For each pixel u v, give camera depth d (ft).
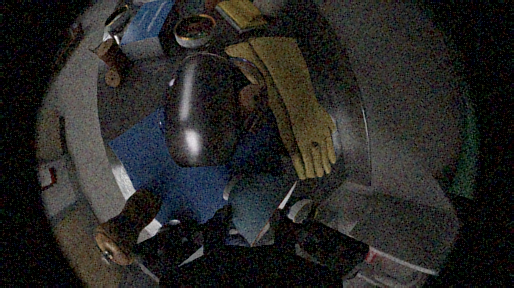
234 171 0.637
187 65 0.333
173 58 0.485
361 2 0.262
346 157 0.946
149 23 0.274
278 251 0.165
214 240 0.190
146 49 0.357
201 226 0.281
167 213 0.508
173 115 0.309
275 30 0.692
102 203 1.868
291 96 0.673
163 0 0.260
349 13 0.394
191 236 0.247
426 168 0.318
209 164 0.350
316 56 0.797
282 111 0.699
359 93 0.650
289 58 0.658
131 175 0.433
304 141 0.708
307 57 0.798
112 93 0.358
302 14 0.644
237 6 0.487
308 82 0.715
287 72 0.657
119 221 0.202
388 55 0.363
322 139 0.763
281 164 0.731
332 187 0.945
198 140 0.311
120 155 0.406
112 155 0.385
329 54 0.694
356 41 0.498
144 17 0.248
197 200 0.571
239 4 0.466
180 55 0.498
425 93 0.238
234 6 0.508
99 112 0.327
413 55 0.207
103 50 0.164
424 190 0.323
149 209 0.384
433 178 0.255
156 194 0.489
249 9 0.471
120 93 0.384
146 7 0.229
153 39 0.317
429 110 0.244
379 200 0.679
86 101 1.464
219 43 0.568
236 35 0.598
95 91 1.643
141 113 0.451
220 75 0.368
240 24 0.539
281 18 0.708
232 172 0.634
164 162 0.507
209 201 0.594
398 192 0.554
